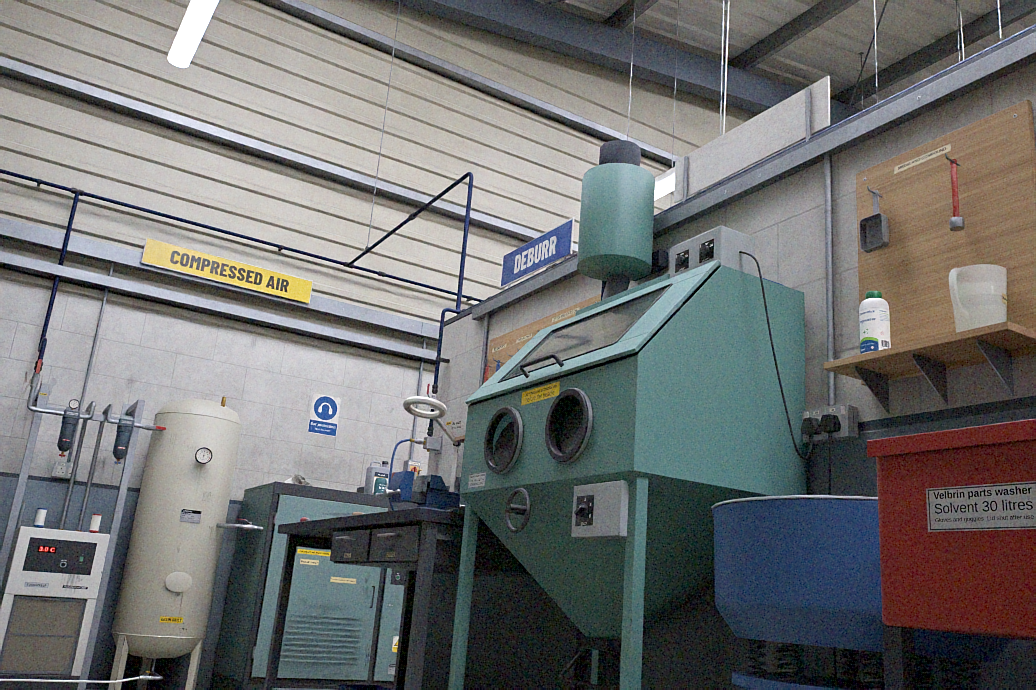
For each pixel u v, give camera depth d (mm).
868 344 2191
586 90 8175
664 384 2204
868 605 1591
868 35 8810
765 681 1701
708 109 8989
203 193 6135
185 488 5127
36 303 5443
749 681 1743
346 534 3398
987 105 2201
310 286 6268
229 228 6180
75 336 5517
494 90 7513
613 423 2207
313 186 6571
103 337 5598
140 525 5101
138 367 5669
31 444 4930
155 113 5956
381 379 6516
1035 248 1994
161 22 6204
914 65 9112
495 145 7487
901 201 2327
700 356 2286
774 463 2347
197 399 5374
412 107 7156
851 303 2424
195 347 5874
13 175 5458
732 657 2520
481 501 2732
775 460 2351
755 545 1739
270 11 6651
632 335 2287
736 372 2341
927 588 1248
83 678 4842
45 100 5728
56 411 4969
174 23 6251
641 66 8225
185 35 5011
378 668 5314
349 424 6320
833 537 1640
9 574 4649
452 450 4301
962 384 2097
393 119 7042
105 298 5625
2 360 5290
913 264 2255
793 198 2695
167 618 4940
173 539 5044
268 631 5031
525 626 3442
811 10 8293
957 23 8201
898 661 1268
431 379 6729
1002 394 2011
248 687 4939
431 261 6965
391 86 7081
